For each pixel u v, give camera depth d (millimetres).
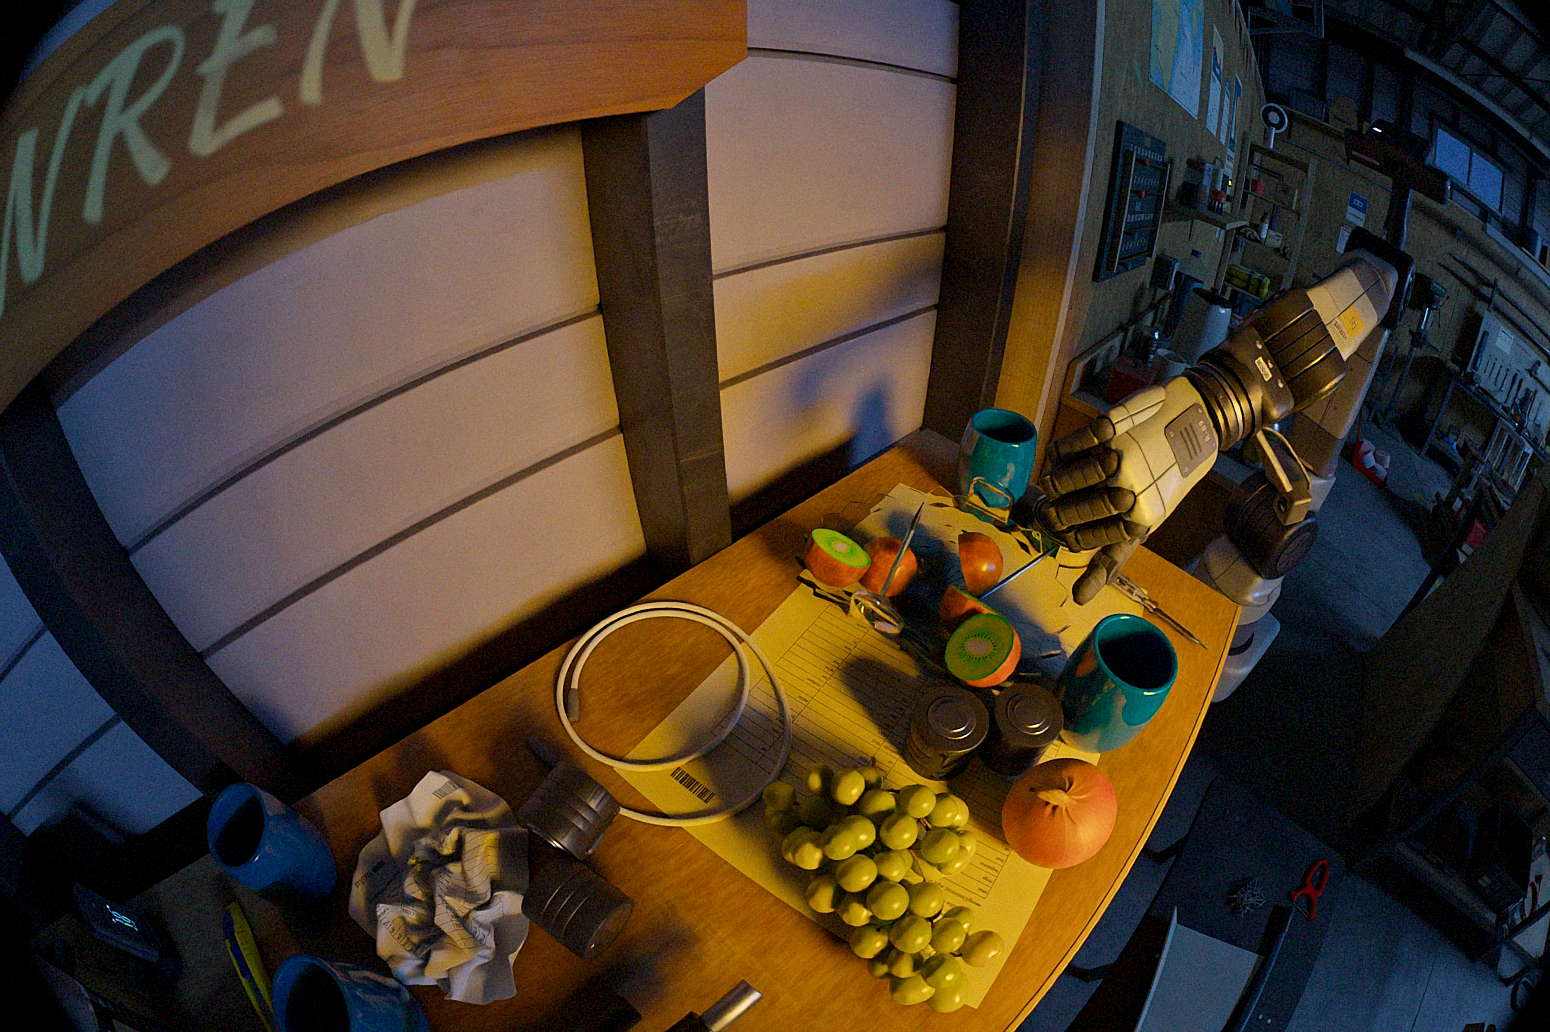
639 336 411
